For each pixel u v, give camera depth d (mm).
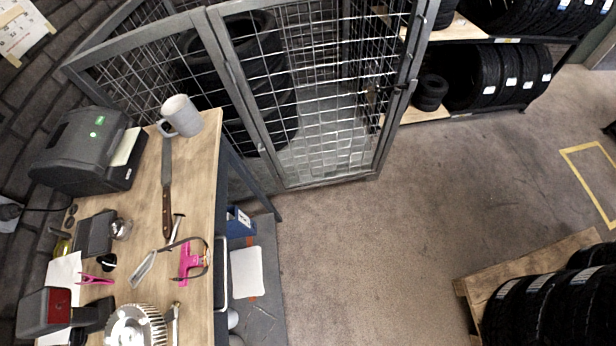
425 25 543
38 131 423
